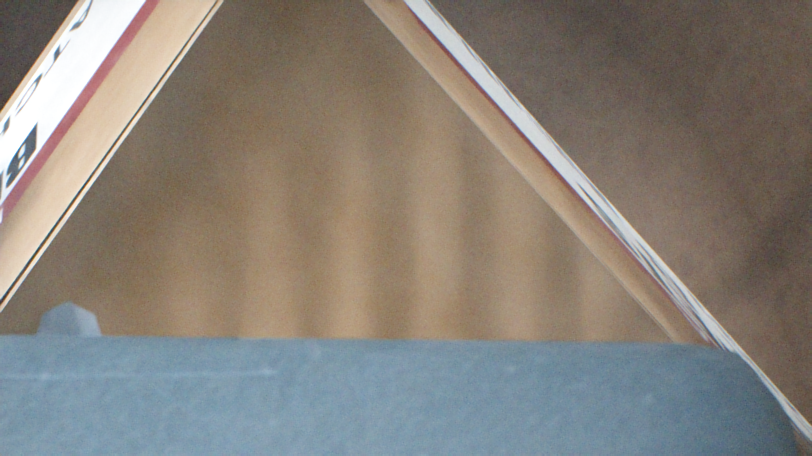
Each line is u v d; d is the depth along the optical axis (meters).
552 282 0.144
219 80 0.138
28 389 0.067
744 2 0.279
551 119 0.284
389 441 0.064
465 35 0.286
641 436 0.064
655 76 0.281
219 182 0.140
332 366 0.067
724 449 0.063
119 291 0.142
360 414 0.065
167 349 0.069
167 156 0.140
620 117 0.282
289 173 0.140
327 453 0.064
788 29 0.278
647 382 0.066
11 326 0.142
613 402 0.065
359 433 0.064
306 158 0.140
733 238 0.279
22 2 0.299
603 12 0.282
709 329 0.173
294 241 0.142
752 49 0.278
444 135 0.141
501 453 0.063
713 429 0.064
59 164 0.153
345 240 0.142
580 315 0.145
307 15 0.138
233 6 0.137
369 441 0.064
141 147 0.139
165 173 0.140
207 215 0.141
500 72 0.285
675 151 0.280
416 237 0.142
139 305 0.142
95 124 0.150
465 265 0.143
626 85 0.282
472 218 0.142
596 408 0.065
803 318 0.277
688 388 0.065
